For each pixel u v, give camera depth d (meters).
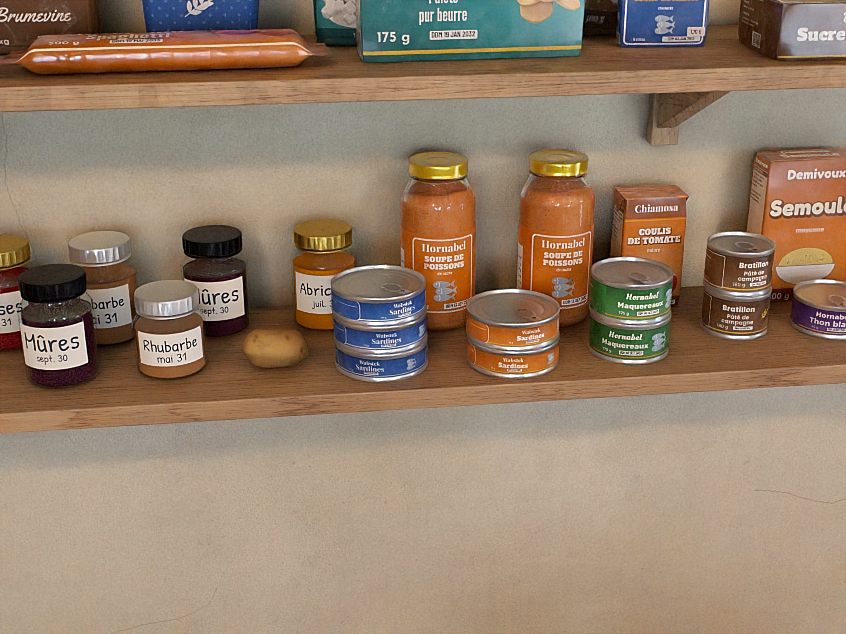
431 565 1.556
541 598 1.598
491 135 1.348
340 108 1.315
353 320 1.184
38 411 1.144
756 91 1.368
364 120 1.323
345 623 1.573
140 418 1.160
